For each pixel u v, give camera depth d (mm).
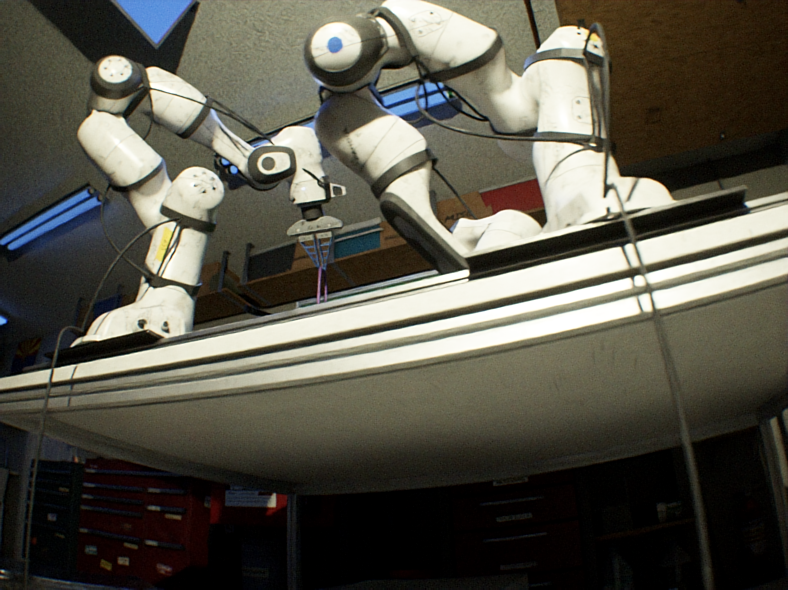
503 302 473
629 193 472
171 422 880
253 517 2034
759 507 1639
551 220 586
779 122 1920
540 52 667
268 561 2021
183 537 2182
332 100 715
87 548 2349
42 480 2725
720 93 1800
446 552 1613
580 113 632
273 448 1094
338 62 636
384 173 713
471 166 2652
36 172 2408
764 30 1494
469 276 504
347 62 638
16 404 714
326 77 652
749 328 602
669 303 407
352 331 515
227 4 1728
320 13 1812
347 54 632
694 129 1997
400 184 709
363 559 2297
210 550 2021
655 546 1831
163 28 1550
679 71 1718
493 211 2623
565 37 633
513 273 472
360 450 1126
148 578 2124
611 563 1490
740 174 2494
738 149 2520
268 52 1952
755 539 1568
